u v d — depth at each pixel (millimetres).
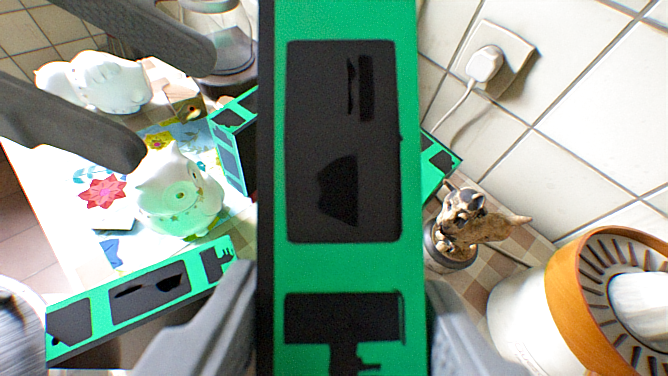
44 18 1154
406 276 75
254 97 362
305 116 78
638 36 283
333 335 74
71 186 410
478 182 518
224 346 58
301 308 75
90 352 208
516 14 346
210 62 156
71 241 370
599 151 357
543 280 316
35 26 1152
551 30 330
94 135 107
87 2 139
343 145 77
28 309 584
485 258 437
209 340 58
